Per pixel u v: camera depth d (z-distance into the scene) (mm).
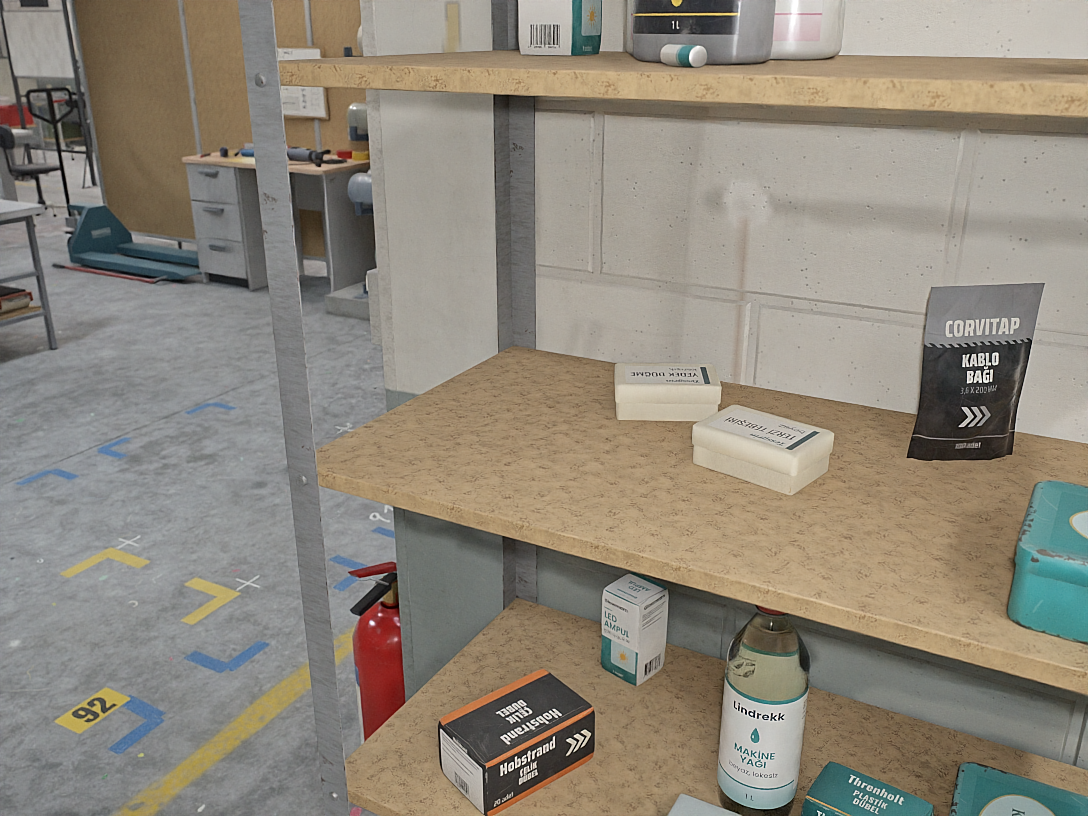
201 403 4665
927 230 996
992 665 664
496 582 1433
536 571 1380
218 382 4935
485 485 889
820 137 1016
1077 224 930
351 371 5091
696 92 635
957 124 954
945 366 901
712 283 1125
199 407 4615
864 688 1199
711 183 1087
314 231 6916
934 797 1049
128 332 5726
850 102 593
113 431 4346
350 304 5971
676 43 759
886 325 1045
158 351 5397
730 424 920
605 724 1157
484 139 1206
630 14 872
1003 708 1121
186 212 7465
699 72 639
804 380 1109
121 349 5430
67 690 2666
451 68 716
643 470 919
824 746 1122
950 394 908
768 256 1083
